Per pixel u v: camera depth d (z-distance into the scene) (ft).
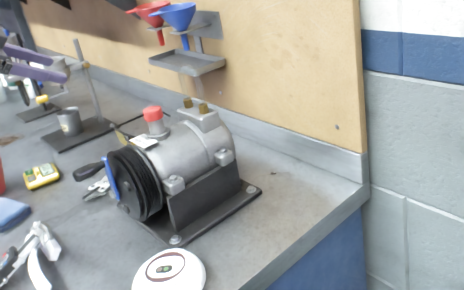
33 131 3.970
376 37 2.190
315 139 2.656
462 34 1.869
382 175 2.503
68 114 3.740
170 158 2.262
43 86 5.232
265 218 2.336
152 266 1.977
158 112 2.284
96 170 2.131
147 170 2.180
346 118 2.408
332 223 2.343
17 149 3.651
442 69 1.994
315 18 2.309
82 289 2.060
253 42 2.769
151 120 2.276
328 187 2.515
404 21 2.045
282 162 2.843
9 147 3.713
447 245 2.346
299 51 2.489
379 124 2.380
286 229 2.231
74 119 3.626
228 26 2.903
